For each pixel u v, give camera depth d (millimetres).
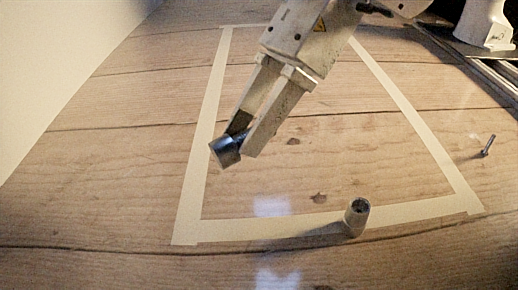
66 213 348
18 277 271
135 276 284
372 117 511
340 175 403
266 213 356
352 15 244
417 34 891
